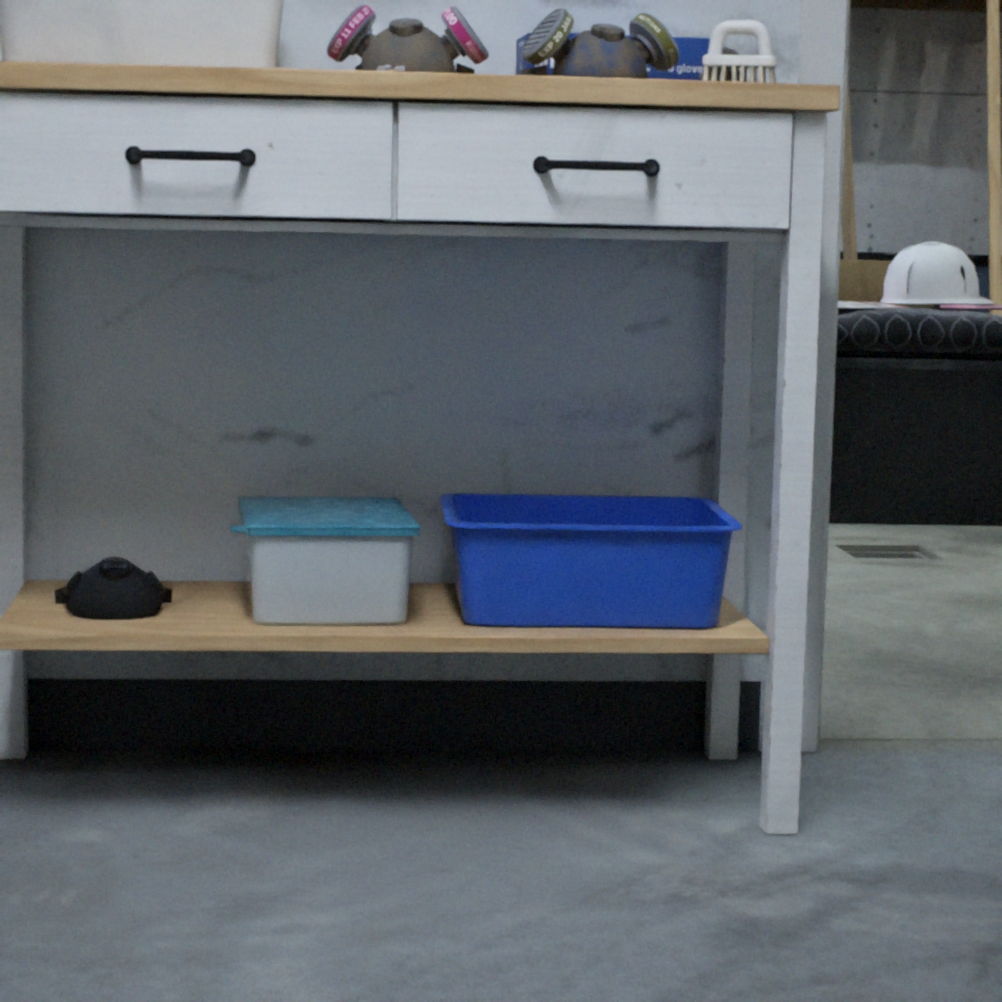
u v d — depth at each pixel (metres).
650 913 2.465
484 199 2.645
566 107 2.641
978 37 8.711
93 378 3.066
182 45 2.660
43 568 3.093
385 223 2.666
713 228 3.029
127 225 2.638
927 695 3.621
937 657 3.935
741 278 3.078
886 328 5.509
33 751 3.117
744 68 2.749
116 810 2.827
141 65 2.578
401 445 3.117
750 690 3.206
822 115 2.678
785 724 2.770
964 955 2.346
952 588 4.671
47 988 2.184
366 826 2.783
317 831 2.756
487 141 2.637
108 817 2.794
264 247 3.065
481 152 2.638
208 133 2.606
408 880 2.565
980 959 2.334
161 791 2.924
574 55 2.716
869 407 5.560
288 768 3.059
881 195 8.757
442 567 3.145
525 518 3.050
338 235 3.072
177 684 3.129
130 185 2.605
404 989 2.207
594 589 2.797
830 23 3.083
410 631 2.762
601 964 2.294
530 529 2.775
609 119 2.647
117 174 2.602
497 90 2.618
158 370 3.073
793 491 2.733
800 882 2.591
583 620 2.805
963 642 4.079
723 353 3.090
